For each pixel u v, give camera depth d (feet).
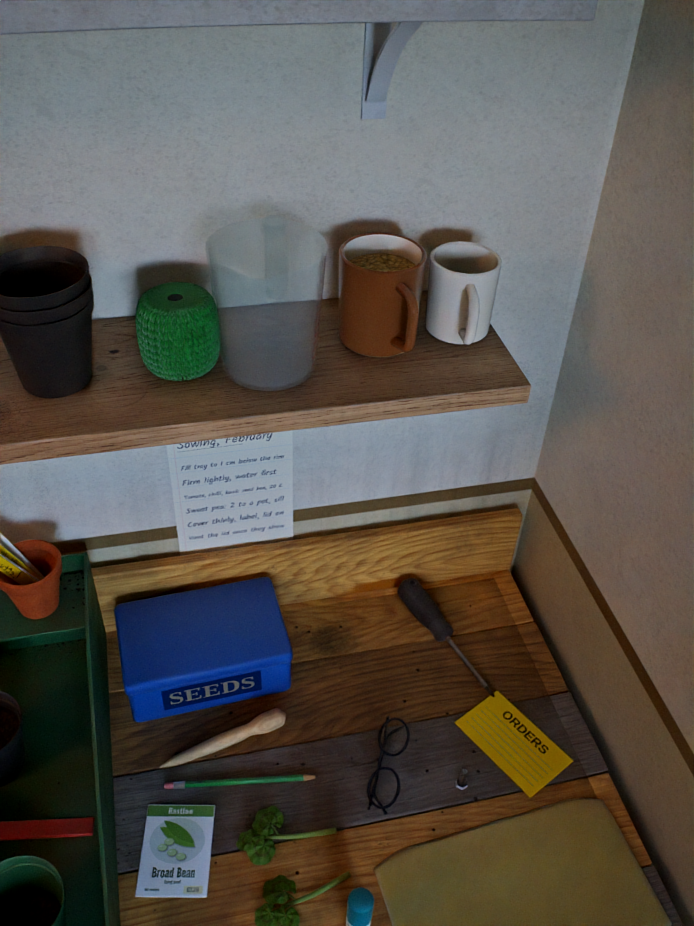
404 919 2.906
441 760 3.386
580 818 3.207
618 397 3.105
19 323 2.342
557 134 2.855
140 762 3.325
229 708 3.524
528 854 3.099
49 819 2.968
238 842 3.079
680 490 2.791
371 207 2.874
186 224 2.762
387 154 2.766
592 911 2.948
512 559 4.117
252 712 3.515
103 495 3.405
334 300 3.045
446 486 3.825
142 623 3.506
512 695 3.625
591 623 3.533
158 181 2.650
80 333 2.459
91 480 3.343
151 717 3.444
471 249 2.851
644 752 3.221
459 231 3.010
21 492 3.301
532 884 3.019
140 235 2.749
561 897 2.987
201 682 3.388
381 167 2.790
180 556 3.654
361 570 3.906
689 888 3.006
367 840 3.130
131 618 3.523
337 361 2.764
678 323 2.688
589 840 3.141
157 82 2.461
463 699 3.602
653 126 2.676
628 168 2.848
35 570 3.275
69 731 3.396
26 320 2.332
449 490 3.846
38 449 2.431
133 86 2.452
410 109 2.687
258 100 2.561
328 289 3.040
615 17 2.640
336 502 3.730
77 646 3.704
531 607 4.136
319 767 3.343
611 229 3.004
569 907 2.959
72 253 2.493
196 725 3.458
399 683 3.649
